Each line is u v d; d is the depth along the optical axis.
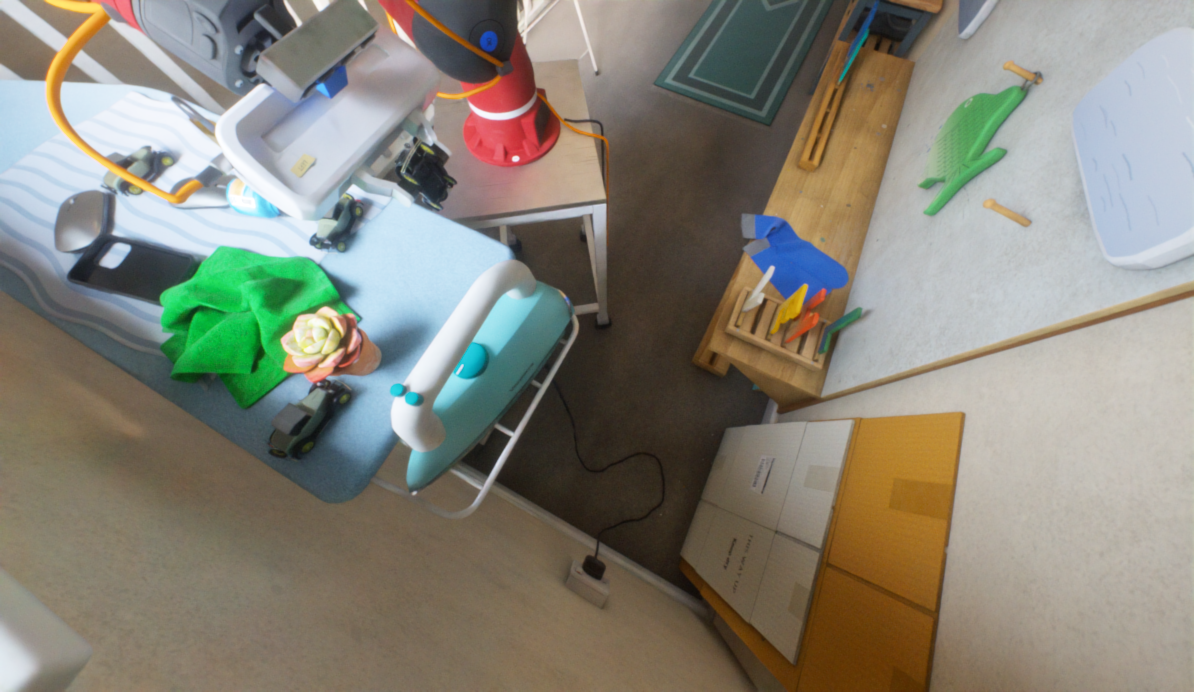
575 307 1.216
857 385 0.773
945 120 0.933
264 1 0.263
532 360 0.428
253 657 0.259
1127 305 0.375
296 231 0.518
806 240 1.082
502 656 0.400
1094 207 0.419
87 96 0.622
